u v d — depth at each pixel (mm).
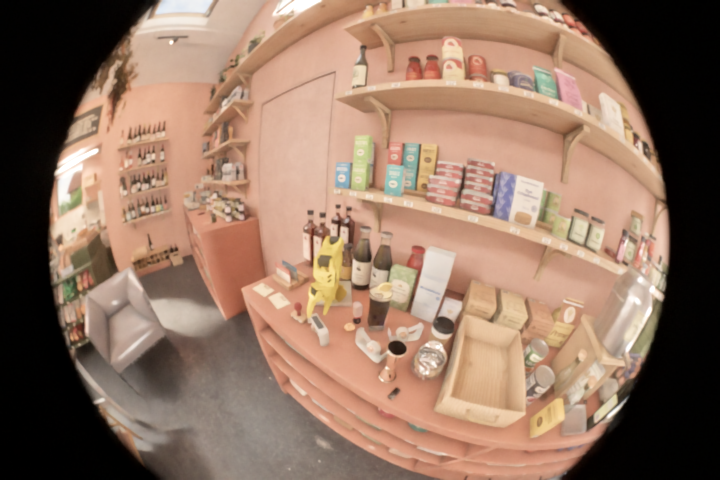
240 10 798
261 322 726
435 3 261
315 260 491
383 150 789
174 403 519
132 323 571
